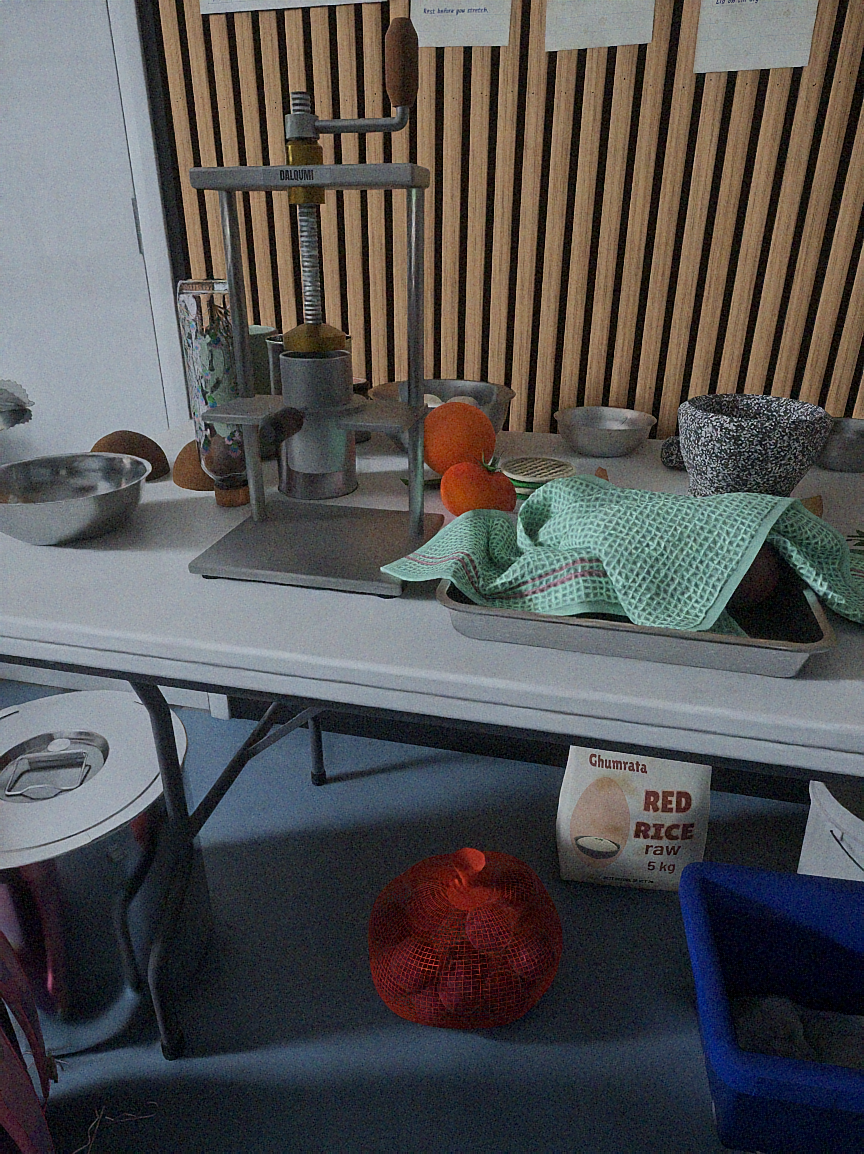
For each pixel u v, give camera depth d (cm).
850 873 113.1
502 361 125.4
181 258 130.7
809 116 102.1
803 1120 85.6
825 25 97.8
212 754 161.0
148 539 79.2
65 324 142.1
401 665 56.1
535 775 154.8
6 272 140.6
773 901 102.5
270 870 131.8
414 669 55.8
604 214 112.9
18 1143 64.5
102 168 128.2
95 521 76.0
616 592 61.0
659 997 109.9
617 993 110.5
